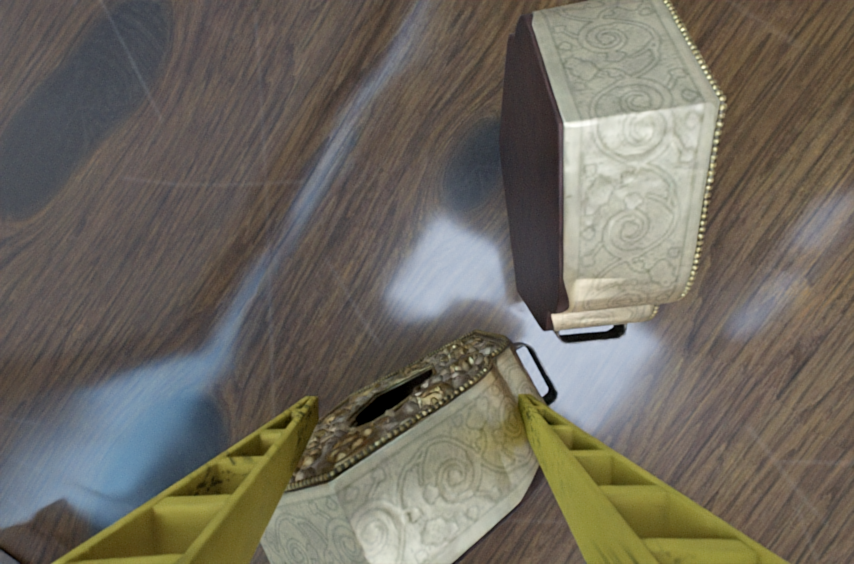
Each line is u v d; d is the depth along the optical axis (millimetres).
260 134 230
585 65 93
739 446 203
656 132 86
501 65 215
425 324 220
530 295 162
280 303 229
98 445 241
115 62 240
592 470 86
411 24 221
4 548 247
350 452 102
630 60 92
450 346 197
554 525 213
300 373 228
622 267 101
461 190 218
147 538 68
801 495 200
